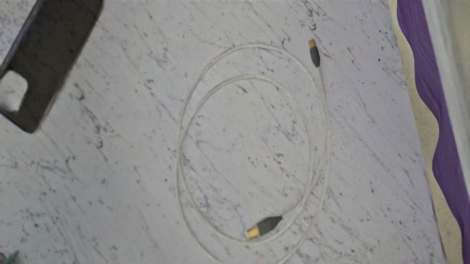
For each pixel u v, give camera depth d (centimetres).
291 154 92.6
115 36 95.9
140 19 96.4
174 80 94.7
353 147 92.8
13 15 96.6
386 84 94.5
